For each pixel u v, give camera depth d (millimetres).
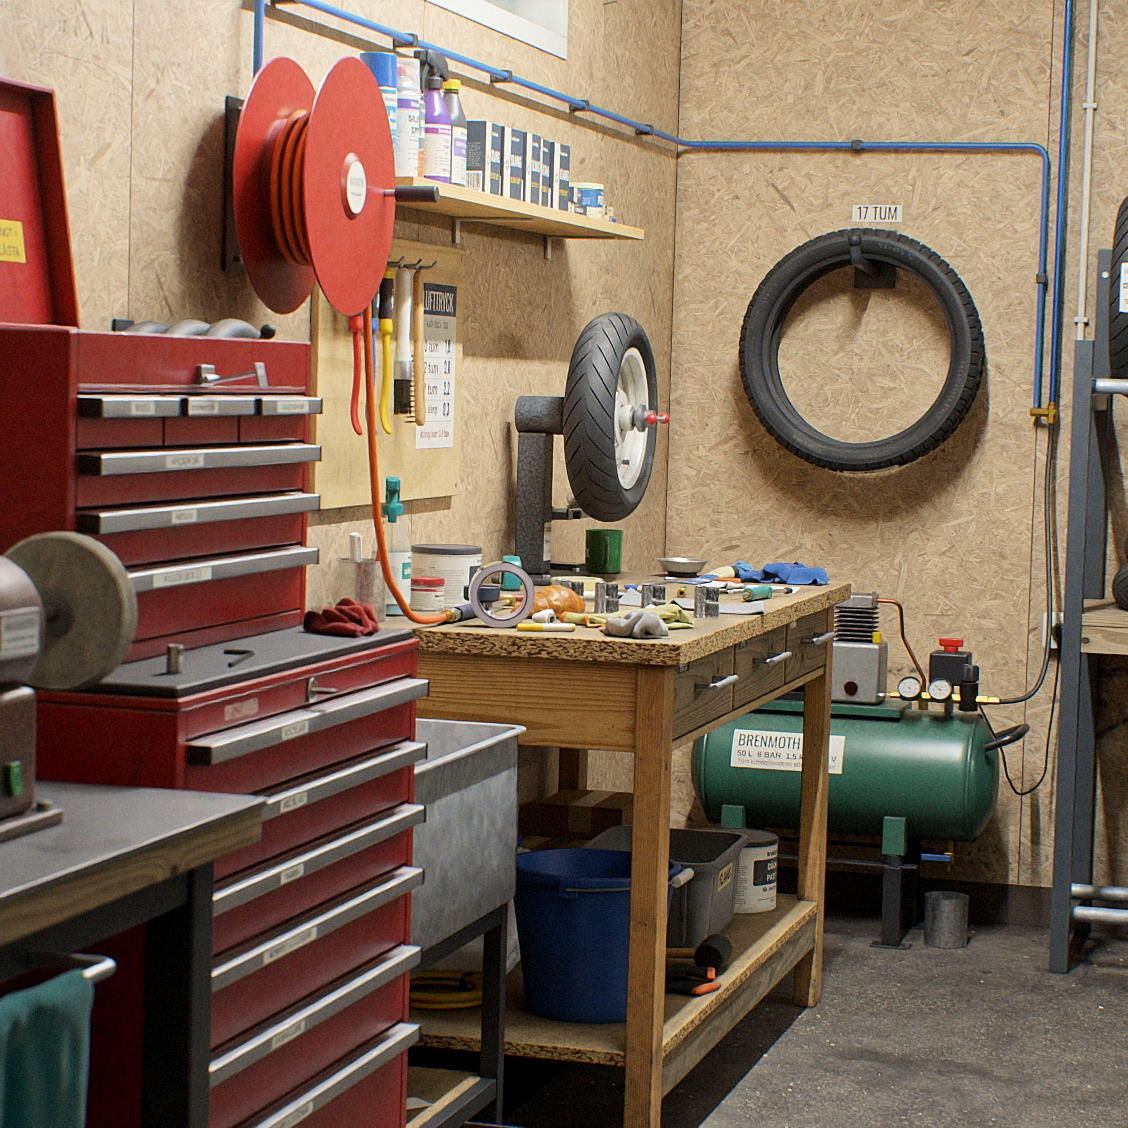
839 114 6593
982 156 6503
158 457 2903
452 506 5166
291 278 4125
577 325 5930
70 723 2738
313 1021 3037
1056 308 6423
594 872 4746
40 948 2270
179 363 3001
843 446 6421
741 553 6723
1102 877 6523
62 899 2213
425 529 5022
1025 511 6524
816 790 5633
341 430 4538
